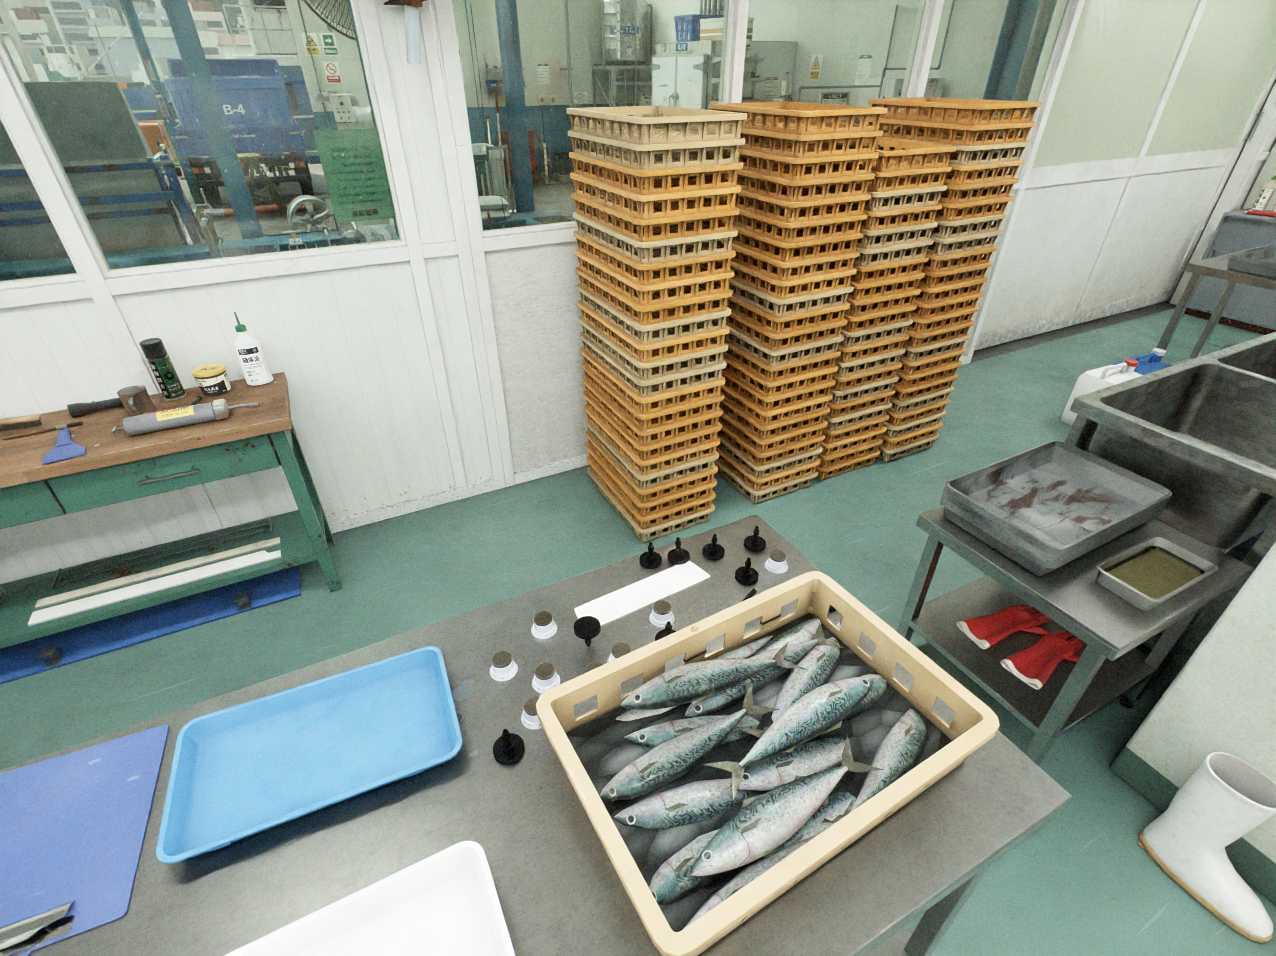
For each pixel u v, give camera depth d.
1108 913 1.552
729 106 2.386
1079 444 2.092
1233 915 1.510
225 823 0.902
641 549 2.725
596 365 2.637
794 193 2.229
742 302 2.636
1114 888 1.599
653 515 2.683
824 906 0.813
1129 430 1.913
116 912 0.807
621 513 2.893
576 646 1.179
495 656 1.120
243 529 2.528
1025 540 1.645
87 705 2.066
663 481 2.627
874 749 0.980
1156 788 1.753
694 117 1.895
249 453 2.089
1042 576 1.672
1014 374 4.257
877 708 1.042
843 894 0.825
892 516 2.920
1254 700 1.488
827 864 0.856
